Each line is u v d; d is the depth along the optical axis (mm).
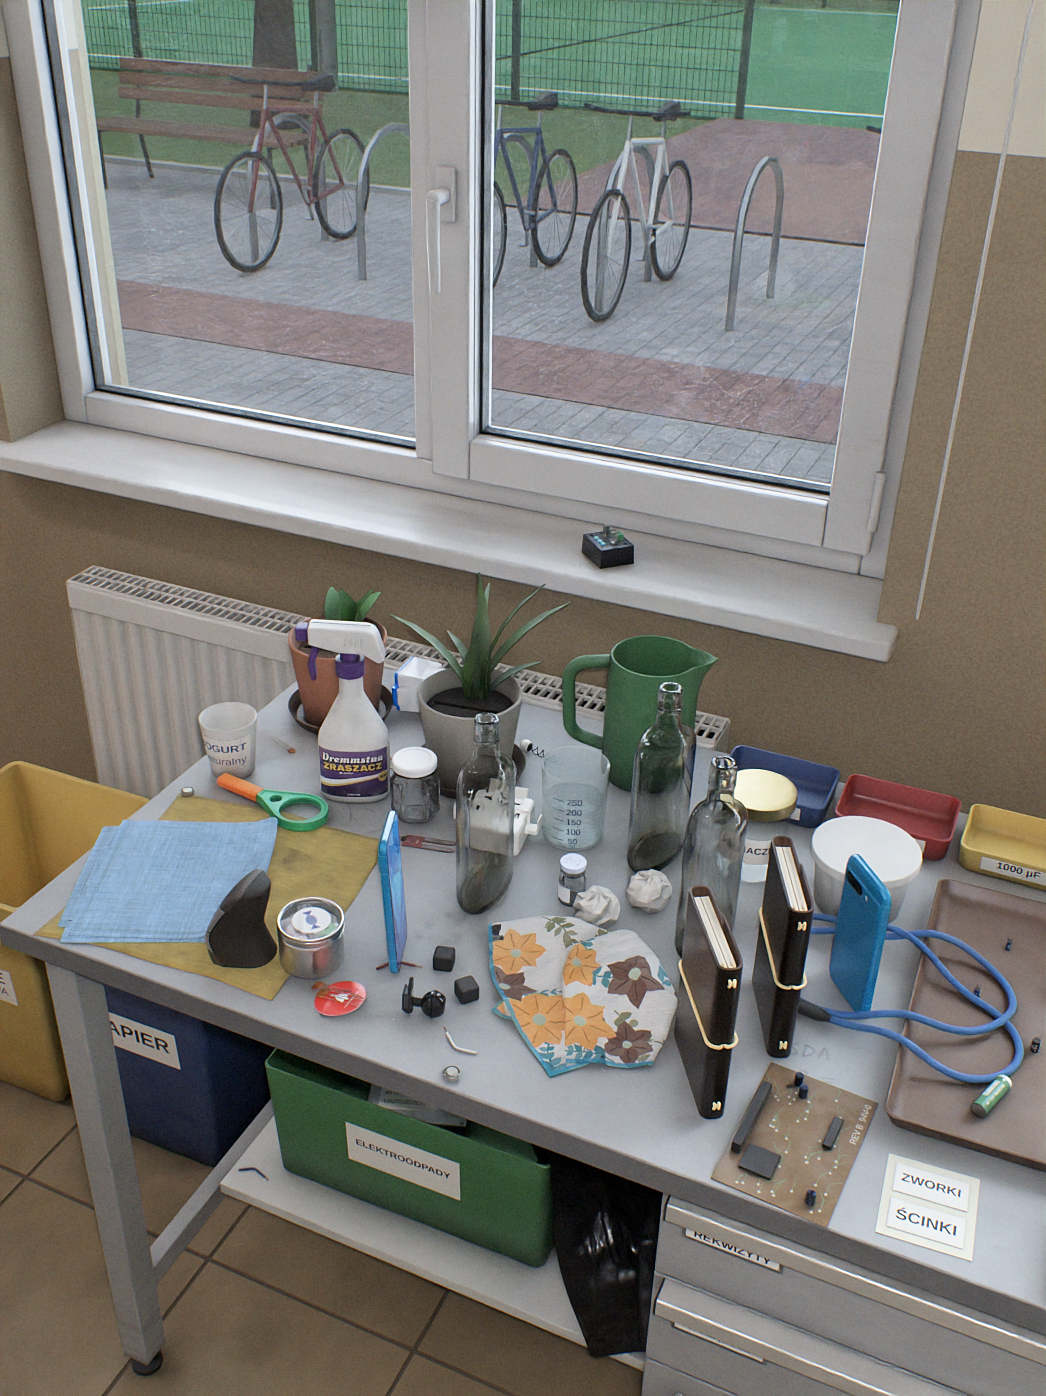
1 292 2121
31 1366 1791
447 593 1981
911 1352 1182
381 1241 1754
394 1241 1755
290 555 2072
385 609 2042
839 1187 1132
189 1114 2021
